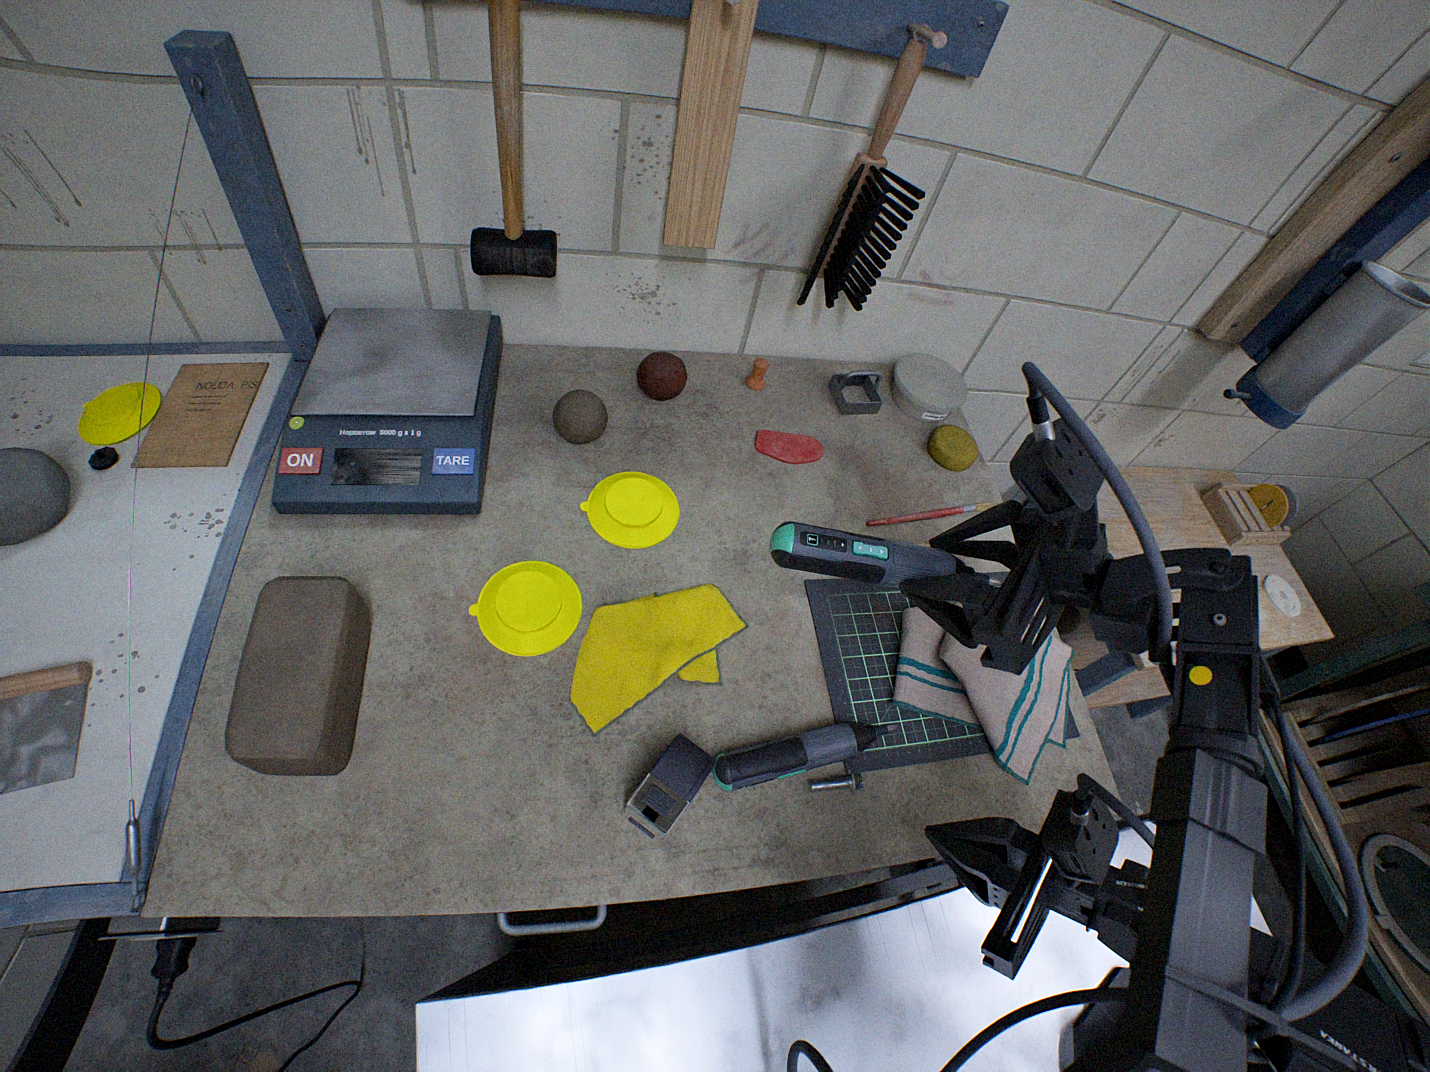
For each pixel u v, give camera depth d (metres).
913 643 0.669
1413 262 0.880
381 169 0.624
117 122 0.521
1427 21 0.581
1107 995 0.263
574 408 0.725
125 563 0.567
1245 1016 0.198
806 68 0.597
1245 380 0.941
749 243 0.774
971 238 0.797
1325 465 1.472
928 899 0.565
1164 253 0.837
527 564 0.657
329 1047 0.936
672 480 0.763
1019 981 0.529
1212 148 0.693
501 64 0.507
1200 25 0.566
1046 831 0.365
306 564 0.611
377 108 0.569
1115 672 1.093
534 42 0.544
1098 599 0.348
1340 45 0.590
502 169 0.596
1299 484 1.540
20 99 0.493
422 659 0.581
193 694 0.514
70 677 0.477
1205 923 0.215
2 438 0.615
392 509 0.645
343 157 0.604
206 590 0.573
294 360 0.768
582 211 0.708
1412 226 0.729
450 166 0.636
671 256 0.780
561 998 0.469
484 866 0.489
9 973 0.784
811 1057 0.303
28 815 0.427
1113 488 0.271
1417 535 1.455
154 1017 0.467
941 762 0.615
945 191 0.735
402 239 0.700
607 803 0.539
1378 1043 0.272
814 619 0.683
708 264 0.795
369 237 0.689
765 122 0.644
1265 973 0.308
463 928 1.102
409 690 0.562
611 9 0.518
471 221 0.696
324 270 0.714
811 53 0.584
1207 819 0.235
